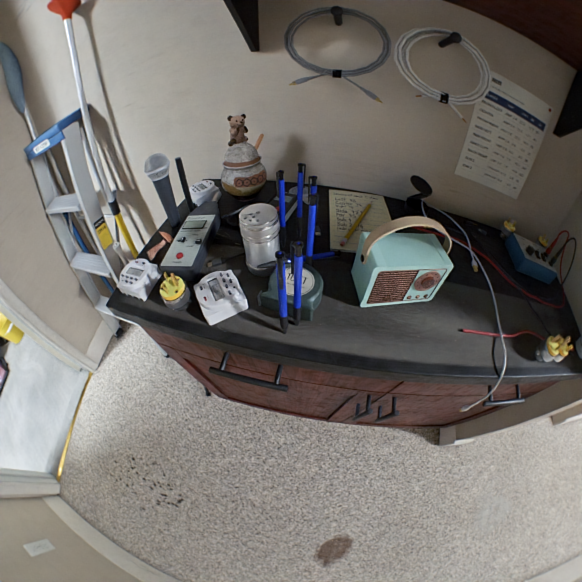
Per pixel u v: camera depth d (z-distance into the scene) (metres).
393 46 0.255
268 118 0.441
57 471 0.580
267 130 0.465
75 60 0.218
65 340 0.813
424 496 0.688
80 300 0.931
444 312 0.325
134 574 0.306
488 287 0.356
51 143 0.356
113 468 0.713
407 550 0.510
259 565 0.507
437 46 0.223
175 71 0.344
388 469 0.804
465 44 0.179
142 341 1.183
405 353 0.288
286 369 0.405
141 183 0.629
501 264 0.389
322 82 0.356
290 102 0.404
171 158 0.550
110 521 0.509
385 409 0.589
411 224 0.244
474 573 0.312
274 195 0.456
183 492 0.716
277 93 0.390
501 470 0.665
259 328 0.312
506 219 0.464
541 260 0.354
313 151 0.491
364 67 0.285
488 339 0.291
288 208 0.429
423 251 0.281
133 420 0.902
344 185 0.545
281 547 0.579
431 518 0.602
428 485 0.721
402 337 0.302
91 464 0.688
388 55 0.252
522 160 0.325
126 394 0.982
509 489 0.573
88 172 0.497
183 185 0.414
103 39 0.223
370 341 0.300
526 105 0.224
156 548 0.482
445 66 0.251
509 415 0.493
